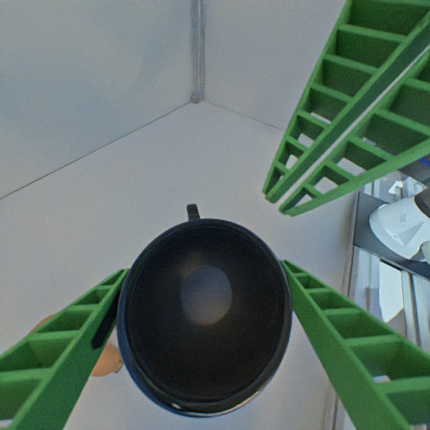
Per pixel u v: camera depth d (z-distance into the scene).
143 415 0.217
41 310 0.270
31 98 0.351
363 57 0.068
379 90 0.067
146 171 0.477
